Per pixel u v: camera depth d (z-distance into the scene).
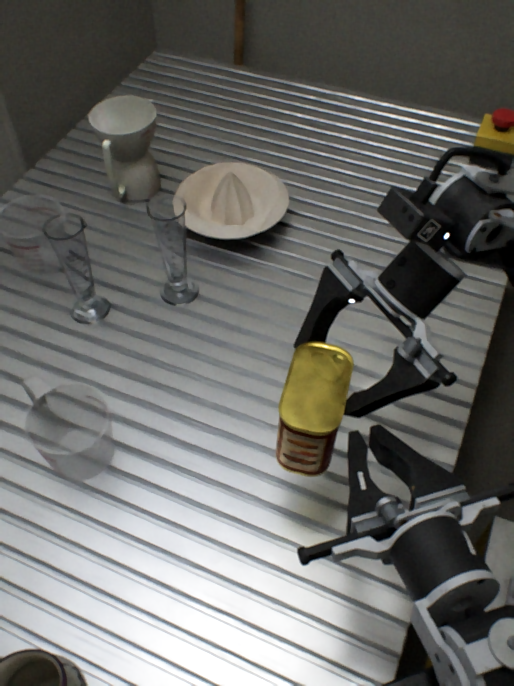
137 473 0.765
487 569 0.430
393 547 0.459
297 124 1.198
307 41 1.579
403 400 0.823
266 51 1.642
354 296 0.612
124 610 0.681
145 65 1.333
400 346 0.545
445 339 0.893
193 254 0.990
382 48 1.518
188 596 0.681
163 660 0.649
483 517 1.463
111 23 1.543
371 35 1.506
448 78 1.508
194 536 0.729
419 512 0.462
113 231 1.024
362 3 1.461
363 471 0.507
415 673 0.446
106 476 0.763
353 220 1.034
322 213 1.045
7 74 1.284
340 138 1.180
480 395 1.664
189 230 1.024
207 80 1.295
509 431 1.598
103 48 1.544
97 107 1.005
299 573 0.690
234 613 0.666
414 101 1.583
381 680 0.626
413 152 1.142
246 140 1.169
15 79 1.308
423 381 0.536
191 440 0.791
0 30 1.232
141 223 1.035
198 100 1.251
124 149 0.986
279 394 0.831
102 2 1.488
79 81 1.498
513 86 1.463
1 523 0.729
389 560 0.482
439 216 0.500
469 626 0.398
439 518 0.454
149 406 0.832
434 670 0.447
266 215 0.981
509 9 1.351
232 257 0.998
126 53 1.638
